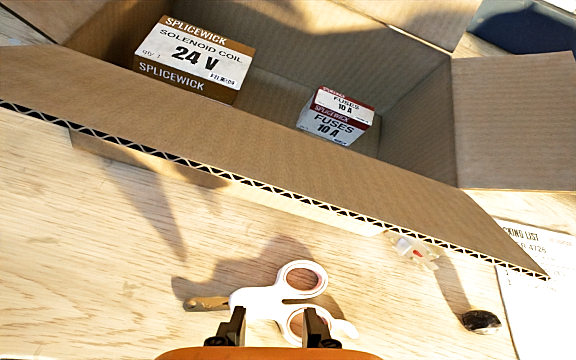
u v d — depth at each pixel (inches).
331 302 11.47
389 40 13.32
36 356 8.30
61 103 4.87
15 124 10.76
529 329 13.70
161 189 11.36
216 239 11.17
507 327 13.48
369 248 13.06
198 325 9.77
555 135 10.20
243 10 13.26
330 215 12.07
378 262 12.89
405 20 12.77
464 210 7.80
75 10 7.93
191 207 11.41
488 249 6.27
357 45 13.76
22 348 8.29
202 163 4.93
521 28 24.71
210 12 13.57
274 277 11.22
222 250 11.06
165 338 9.33
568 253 16.86
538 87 11.55
